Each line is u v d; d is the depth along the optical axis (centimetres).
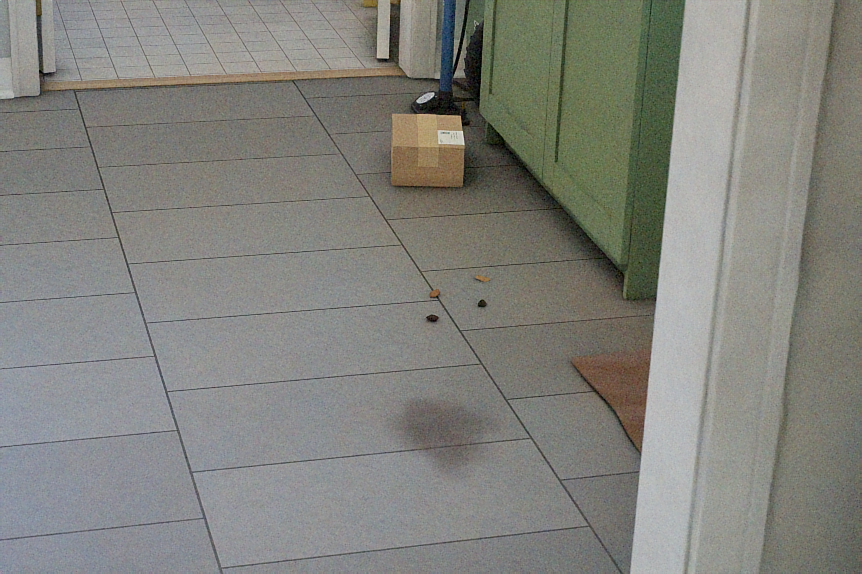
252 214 410.3
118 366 337.6
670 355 170.0
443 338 354.1
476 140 463.1
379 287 375.5
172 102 482.0
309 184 429.3
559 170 402.3
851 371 167.0
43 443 309.6
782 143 153.6
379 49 521.4
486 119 452.5
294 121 471.5
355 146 455.4
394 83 504.9
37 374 333.3
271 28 551.3
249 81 500.9
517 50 427.3
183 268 380.7
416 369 341.1
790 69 151.0
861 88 155.3
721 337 159.9
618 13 363.4
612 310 369.3
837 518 173.5
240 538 284.1
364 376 337.6
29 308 359.5
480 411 326.5
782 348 161.4
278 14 566.1
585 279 383.5
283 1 580.6
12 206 409.3
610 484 304.1
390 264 386.9
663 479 174.0
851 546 175.4
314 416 322.4
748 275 158.0
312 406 325.8
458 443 315.2
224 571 275.4
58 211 407.5
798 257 158.0
